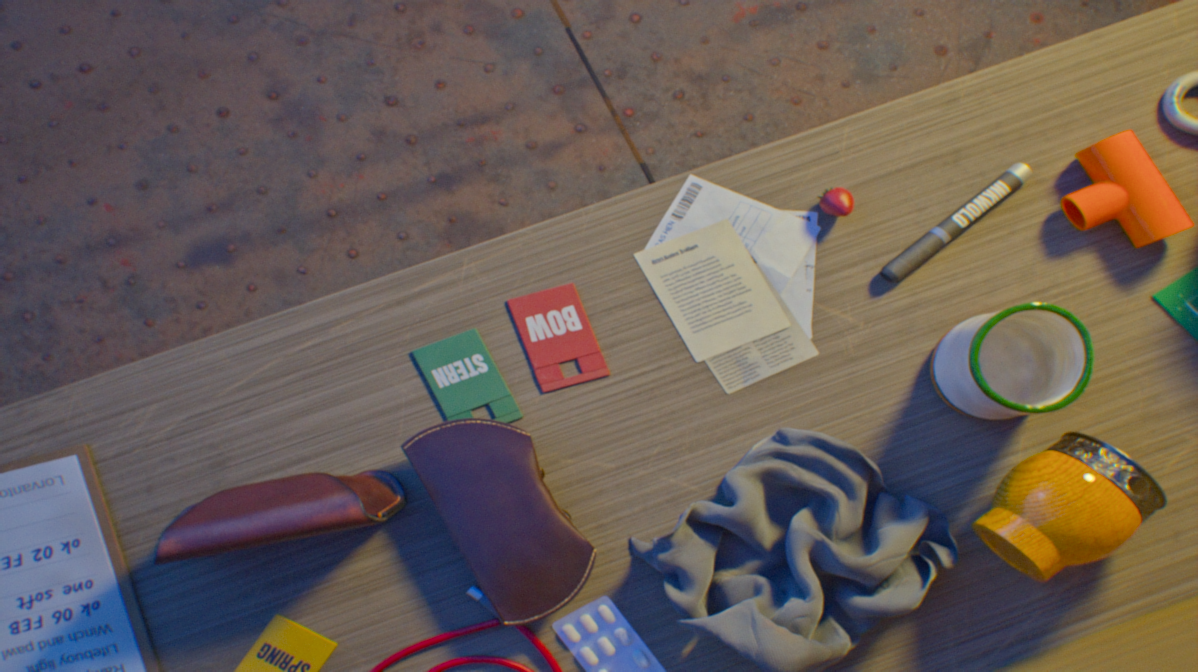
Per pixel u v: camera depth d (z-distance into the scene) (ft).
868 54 5.497
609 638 2.576
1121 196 2.579
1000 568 2.593
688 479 2.619
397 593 2.590
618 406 2.640
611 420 2.636
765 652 2.334
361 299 2.672
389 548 2.603
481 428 2.541
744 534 2.496
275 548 2.603
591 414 2.638
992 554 2.597
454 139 5.452
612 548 2.601
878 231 2.688
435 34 5.516
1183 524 2.603
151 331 5.347
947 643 2.573
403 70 5.495
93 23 5.531
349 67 5.498
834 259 2.680
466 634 2.579
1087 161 2.621
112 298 5.365
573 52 5.503
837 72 5.486
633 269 2.679
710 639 2.576
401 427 2.636
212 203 5.418
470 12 5.529
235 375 2.652
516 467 2.518
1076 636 2.574
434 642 2.559
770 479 2.558
